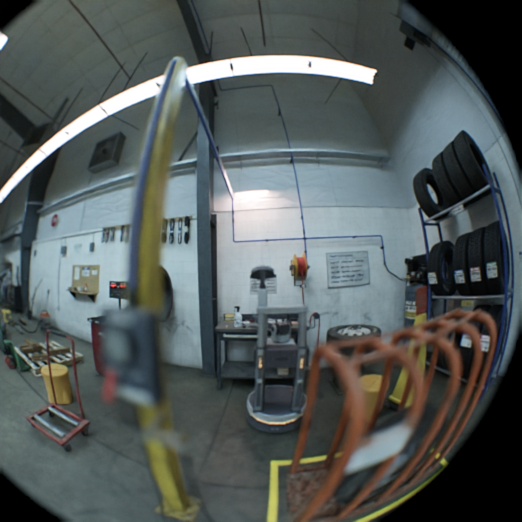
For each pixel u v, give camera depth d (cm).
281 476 63.0
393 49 94.4
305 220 282.4
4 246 598.2
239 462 84.4
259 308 147.7
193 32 207.2
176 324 299.8
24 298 405.2
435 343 36.1
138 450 87.5
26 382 112.1
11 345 133.9
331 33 187.6
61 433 62.8
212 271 297.2
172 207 353.7
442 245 122.6
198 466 79.8
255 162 333.5
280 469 70.7
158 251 63.2
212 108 358.2
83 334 342.1
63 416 84.4
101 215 396.5
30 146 276.2
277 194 313.9
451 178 82.3
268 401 144.9
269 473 68.5
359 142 293.6
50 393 108.0
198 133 279.8
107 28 171.9
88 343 325.5
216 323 282.4
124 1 107.5
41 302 399.7
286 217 289.8
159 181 64.3
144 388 42.6
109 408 137.3
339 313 247.5
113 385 41.8
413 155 195.7
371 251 249.3
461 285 79.8
